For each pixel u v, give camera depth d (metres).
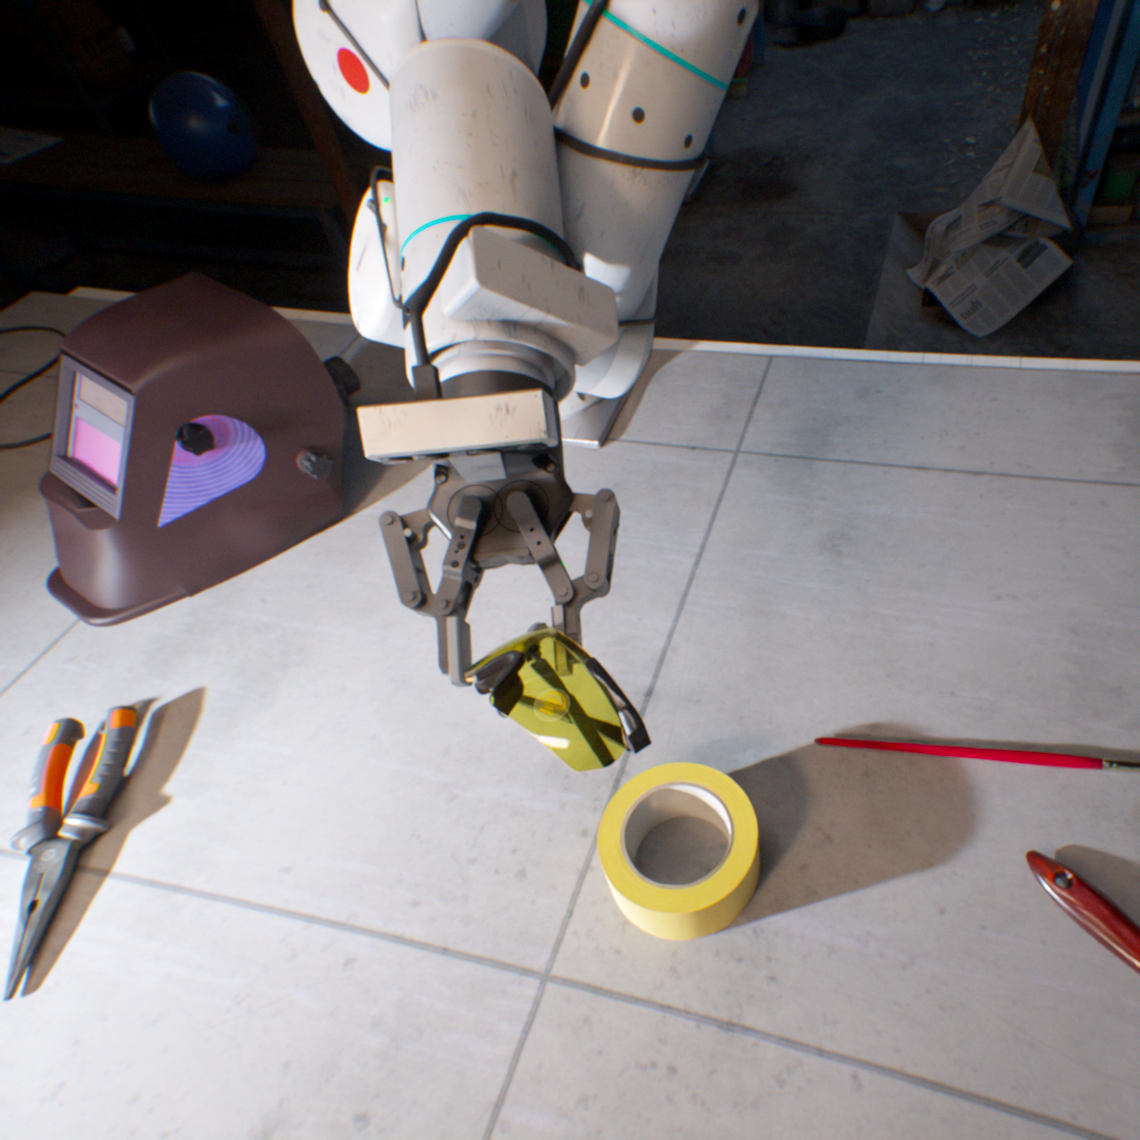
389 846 0.648
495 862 0.631
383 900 0.620
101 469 0.818
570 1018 0.553
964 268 2.575
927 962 0.555
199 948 0.612
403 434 0.394
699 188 3.235
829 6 4.229
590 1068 0.533
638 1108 0.517
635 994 0.559
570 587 0.452
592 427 0.968
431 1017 0.563
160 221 3.415
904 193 3.031
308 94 2.046
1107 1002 0.532
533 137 0.492
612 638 0.766
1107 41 2.850
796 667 0.724
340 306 2.593
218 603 0.845
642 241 0.582
